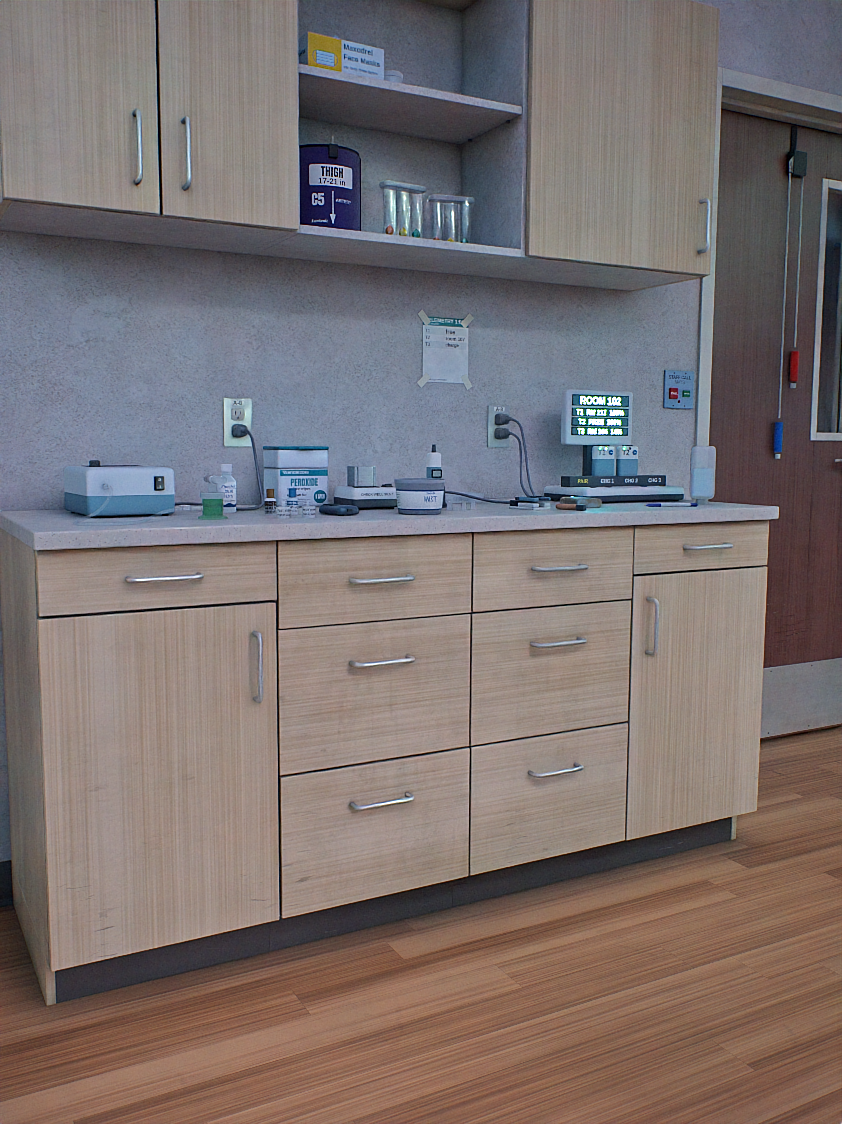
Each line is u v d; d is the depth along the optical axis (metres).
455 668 2.197
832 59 3.315
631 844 2.586
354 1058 1.768
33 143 1.918
